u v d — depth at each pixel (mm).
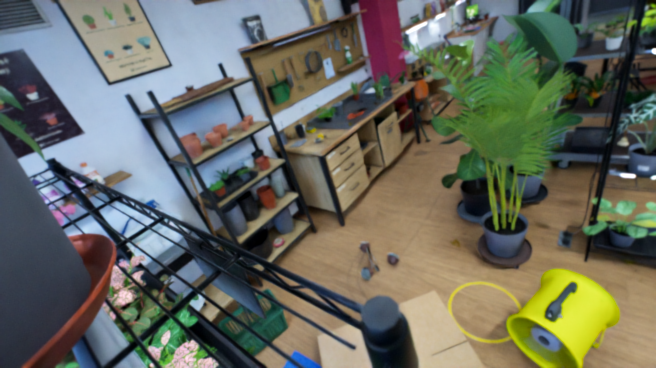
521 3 6223
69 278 214
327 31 3480
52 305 196
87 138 1935
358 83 4117
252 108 2862
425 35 5518
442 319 1905
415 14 5118
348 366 1802
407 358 146
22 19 1646
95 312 214
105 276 217
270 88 2904
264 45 2874
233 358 553
